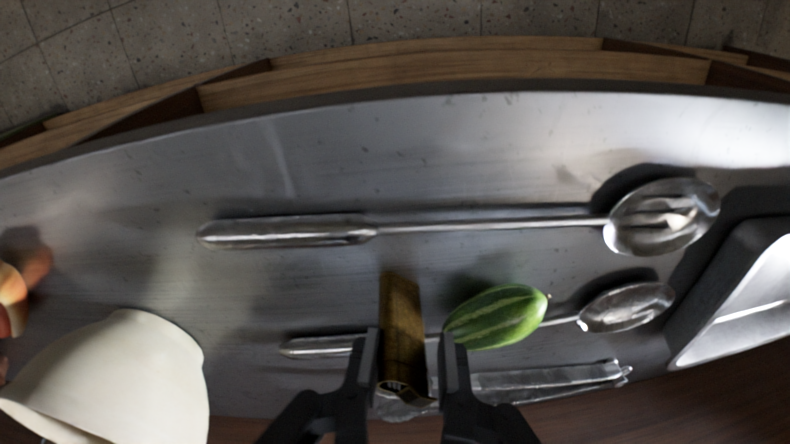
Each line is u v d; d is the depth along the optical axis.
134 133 0.152
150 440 0.147
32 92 0.837
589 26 0.834
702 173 0.157
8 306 0.179
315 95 0.155
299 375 0.280
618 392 0.338
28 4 0.657
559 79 0.151
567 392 0.282
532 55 0.456
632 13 0.798
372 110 0.136
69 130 0.482
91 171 0.144
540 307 0.177
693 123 0.138
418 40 0.771
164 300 0.212
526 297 0.179
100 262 0.188
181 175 0.150
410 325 0.171
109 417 0.136
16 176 0.141
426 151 0.149
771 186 0.163
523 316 0.175
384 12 0.822
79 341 0.160
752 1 0.715
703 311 0.206
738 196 0.168
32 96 0.846
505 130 0.143
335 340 0.226
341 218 0.158
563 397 0.346
